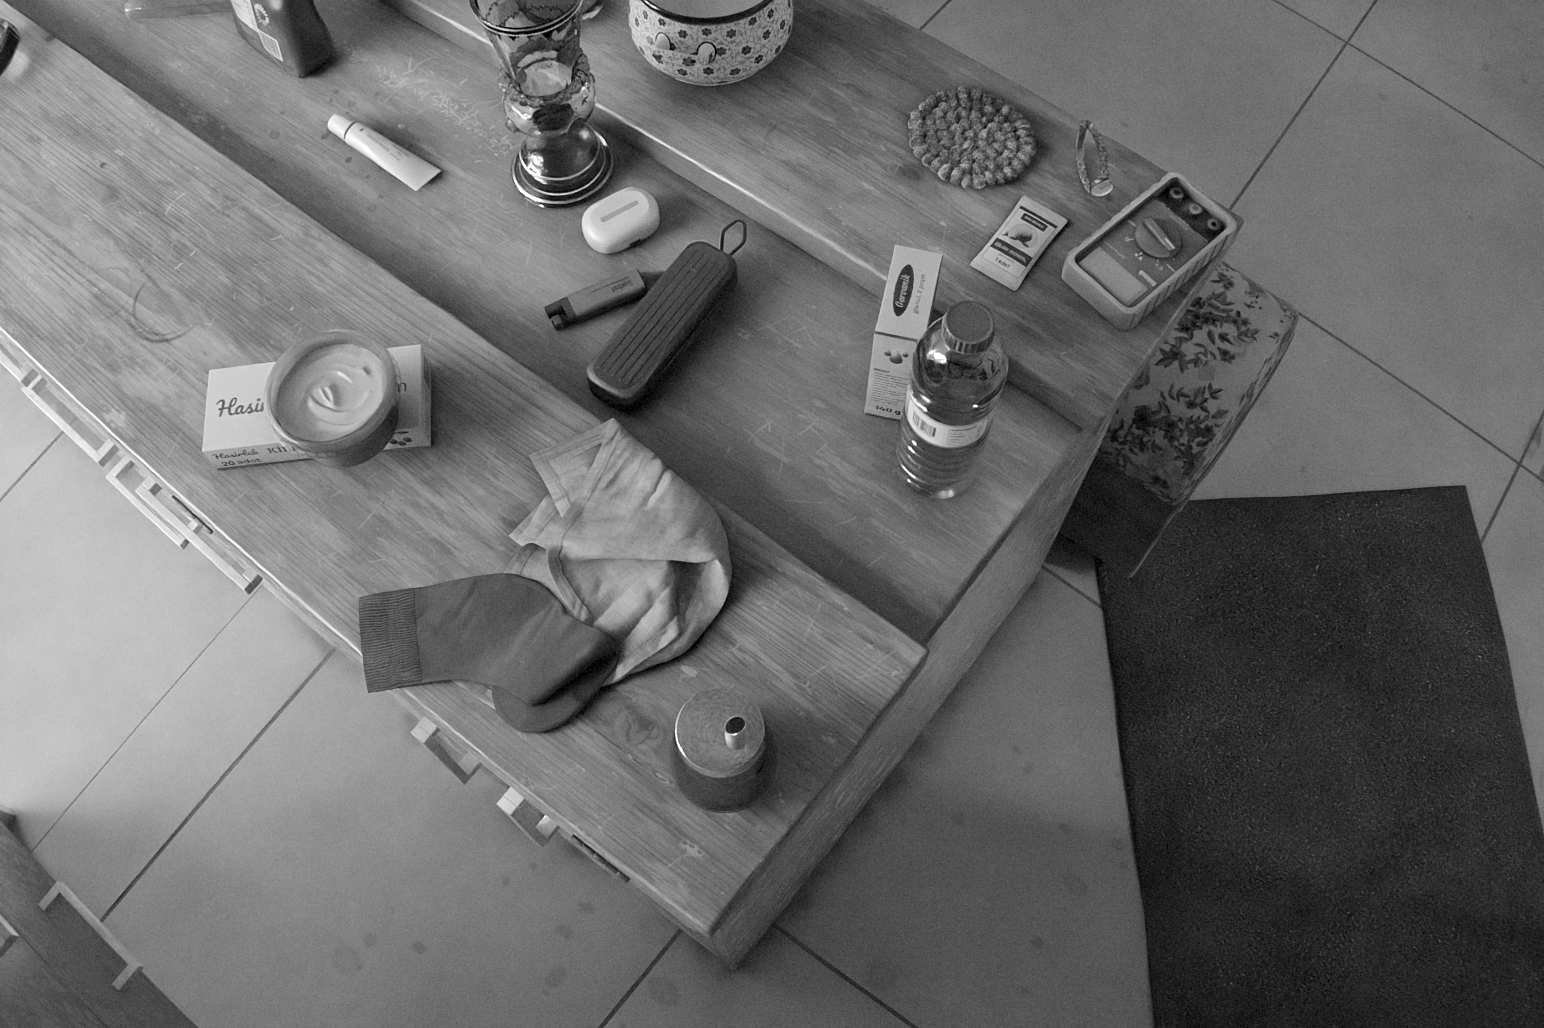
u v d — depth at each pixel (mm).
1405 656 1796
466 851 1719
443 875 1706
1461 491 1893
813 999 1641
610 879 1704
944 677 1547
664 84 1141
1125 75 2205
